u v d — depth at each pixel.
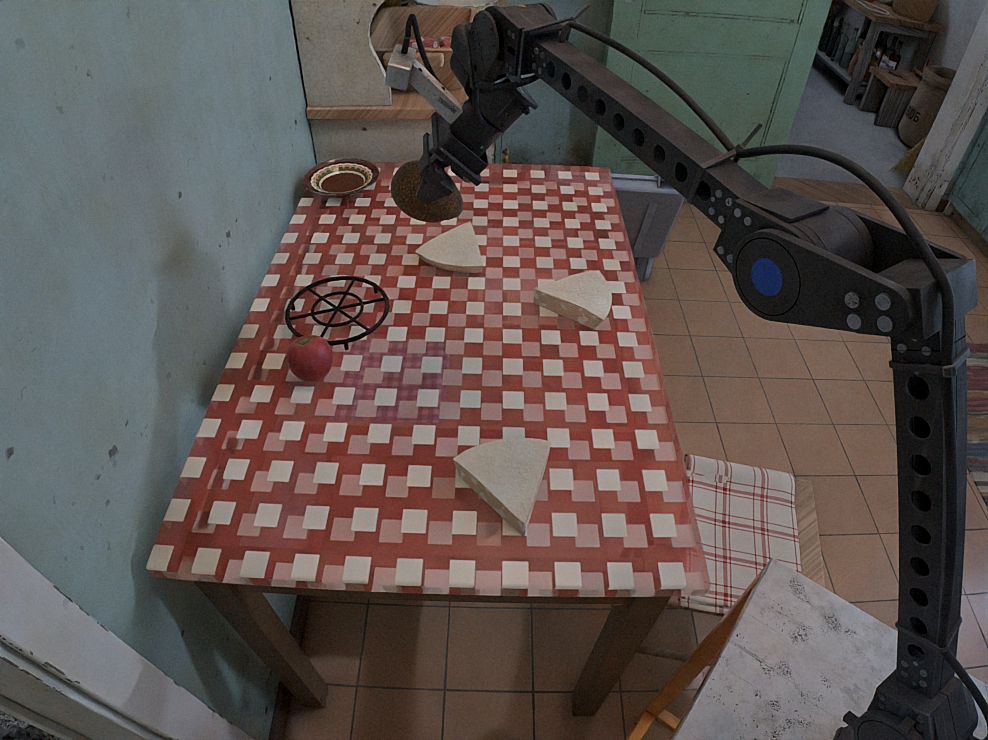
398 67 0.612
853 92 3.734
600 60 2.411
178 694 0.777
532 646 1.382
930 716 0.388
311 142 1.406
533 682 1.324
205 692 0.889
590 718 1.270
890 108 3.486
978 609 1.423
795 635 0.635
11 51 0.460
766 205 0.393
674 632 1.406
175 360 0.816
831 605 0.659
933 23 3.372
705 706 0.585
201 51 0.827
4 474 0.490
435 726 1.253
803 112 3.639
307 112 1.341
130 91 0.660
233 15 0.920
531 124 2.627
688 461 1.177
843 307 0.344
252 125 1.045
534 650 1.375
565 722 1.264
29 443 0.525
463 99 1.376
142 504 0.731
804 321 0.374
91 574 0.619
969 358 2.088
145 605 0.730
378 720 1.257
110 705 0.620
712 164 0.437
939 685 0.400
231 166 0.969
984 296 2.369
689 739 0.563
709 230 2.611
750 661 0.617
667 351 2.074
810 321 0.370
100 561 0.637
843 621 0.645
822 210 0.387
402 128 1.386
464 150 0.682
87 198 0.600
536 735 1.245
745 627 0.643
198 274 0.875
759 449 1.790
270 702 1.181
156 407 0.767
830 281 0.346
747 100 2.409
